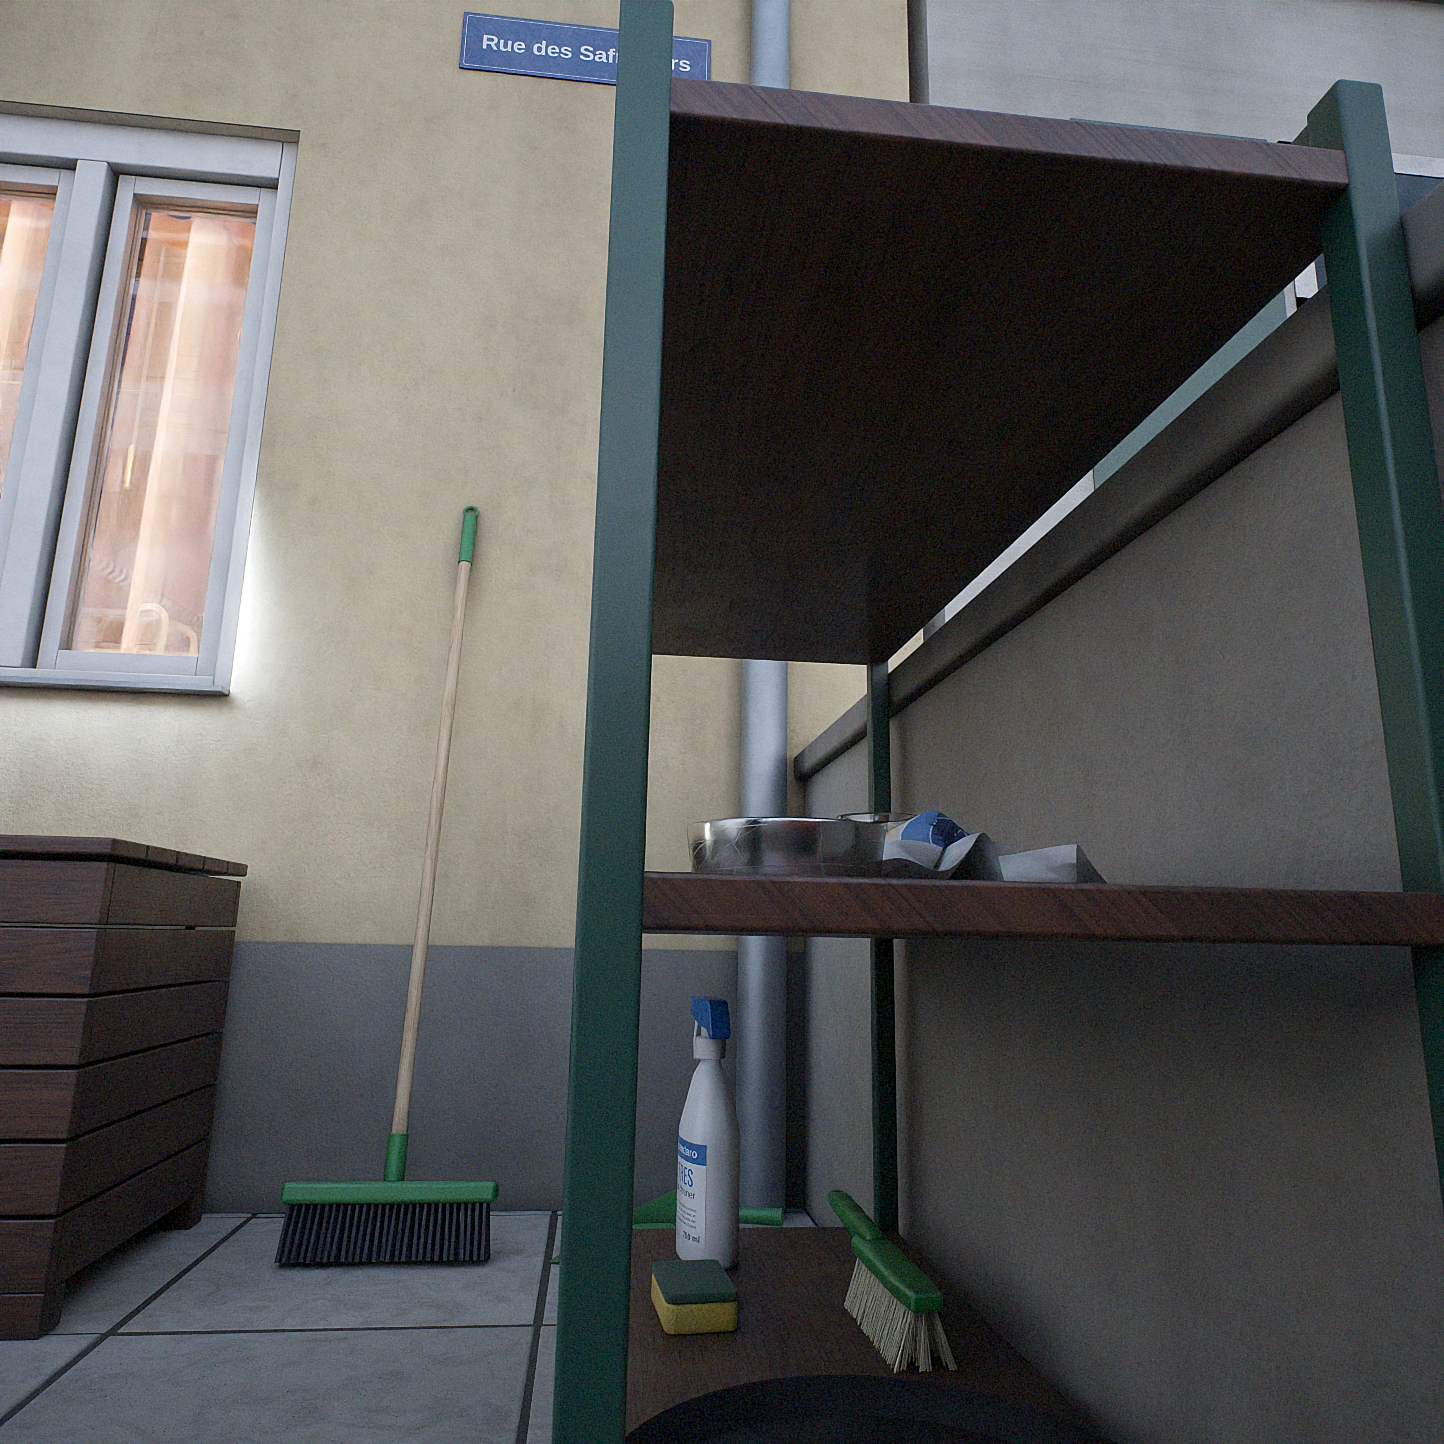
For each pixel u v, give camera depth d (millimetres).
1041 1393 767
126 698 1868
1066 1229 824
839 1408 720
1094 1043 792
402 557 1983
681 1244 1060
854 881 389
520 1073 1805
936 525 894
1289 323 567
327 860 1847
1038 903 395
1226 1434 611
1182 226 517
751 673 1917
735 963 1888
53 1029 1240
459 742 1920
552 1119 1795
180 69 2154
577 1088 360
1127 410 695
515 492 2038
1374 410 464
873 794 1298
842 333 614
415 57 2226
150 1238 1562
